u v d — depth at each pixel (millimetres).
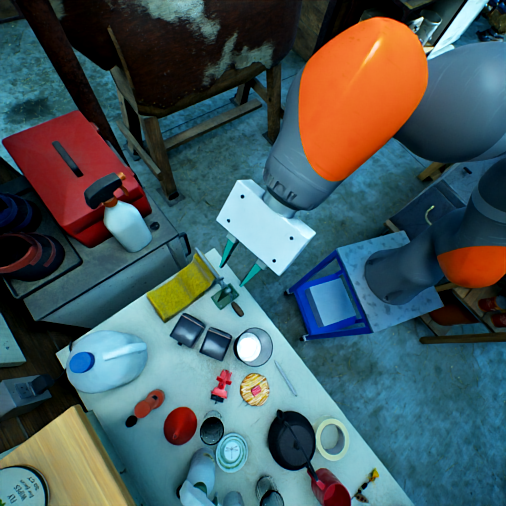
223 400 782
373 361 1811
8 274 652
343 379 1736
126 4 1092
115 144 1081
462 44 3580
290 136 290
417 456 1639
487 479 1655
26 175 683
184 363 816
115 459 684
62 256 750
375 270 988
